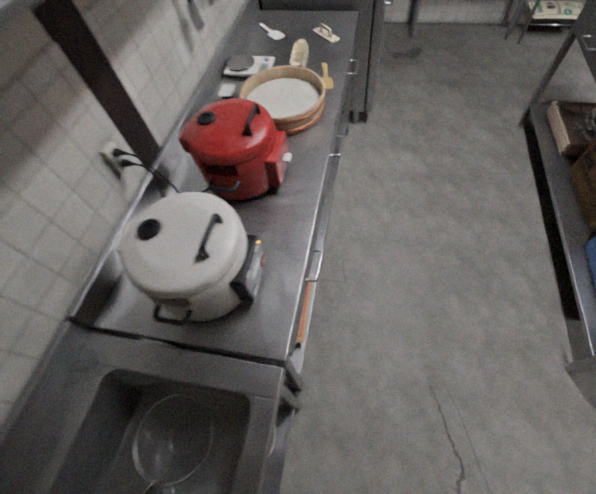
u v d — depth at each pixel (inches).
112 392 36.50
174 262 29.91
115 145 37.61
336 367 64.14
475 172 86.80
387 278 73.03
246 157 38.95
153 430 39.55
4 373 29.30
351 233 79.78
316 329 68.28
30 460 31.20
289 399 47.29
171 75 47.61
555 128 79.93
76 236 34.99
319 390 62.23
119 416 38.18
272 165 41.49
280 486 49.91
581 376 60.29
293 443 58.10
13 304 29.34
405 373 62.69
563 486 52.42
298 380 54.59
